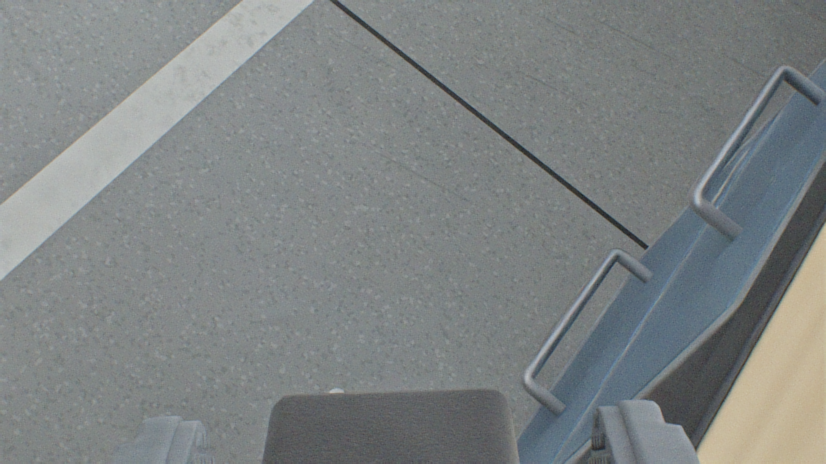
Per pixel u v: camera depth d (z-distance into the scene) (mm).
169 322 1433
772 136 1271
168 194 1510
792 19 2049
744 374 463
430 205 1632
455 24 1795
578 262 1669
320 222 1564
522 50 1815
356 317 1518
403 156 1654
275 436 205
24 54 1534
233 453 1386
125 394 1376
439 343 1539
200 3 1660
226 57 1633
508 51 1805
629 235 1720
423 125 1690
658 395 907
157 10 1632
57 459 1318
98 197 1477
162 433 274
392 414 209
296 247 1535
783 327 480
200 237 1497
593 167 1756
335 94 1665
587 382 1204
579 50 1854
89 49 1569
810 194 558
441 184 1654
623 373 1058
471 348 1551
